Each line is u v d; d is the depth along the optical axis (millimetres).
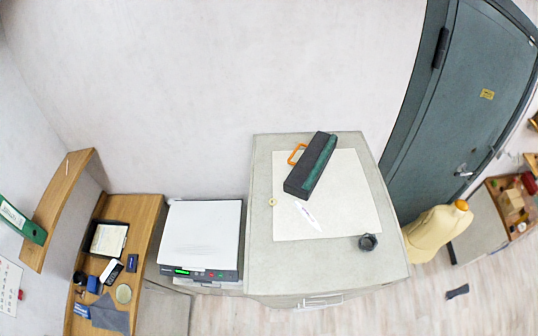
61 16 334
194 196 1273
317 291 458
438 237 1012
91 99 670
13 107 438
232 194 1248
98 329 651
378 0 417
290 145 796
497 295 1019
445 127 781
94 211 1106
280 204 629
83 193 1034
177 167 1049
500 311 874
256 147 803
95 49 500
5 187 424
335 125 832
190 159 1001
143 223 1093
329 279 474
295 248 539
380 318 1313
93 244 988
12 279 347
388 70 612
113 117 765
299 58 611
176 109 764
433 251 1173
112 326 674
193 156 984
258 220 603
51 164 766
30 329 317
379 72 624
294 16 497
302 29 530
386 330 1230
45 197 674
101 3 367
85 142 870
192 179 1132
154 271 1058
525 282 883
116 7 399
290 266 508
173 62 605
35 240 457
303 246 541
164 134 866
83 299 752
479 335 837
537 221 700
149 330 840
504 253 1285
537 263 907
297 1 457
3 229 377
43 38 363
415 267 1540
